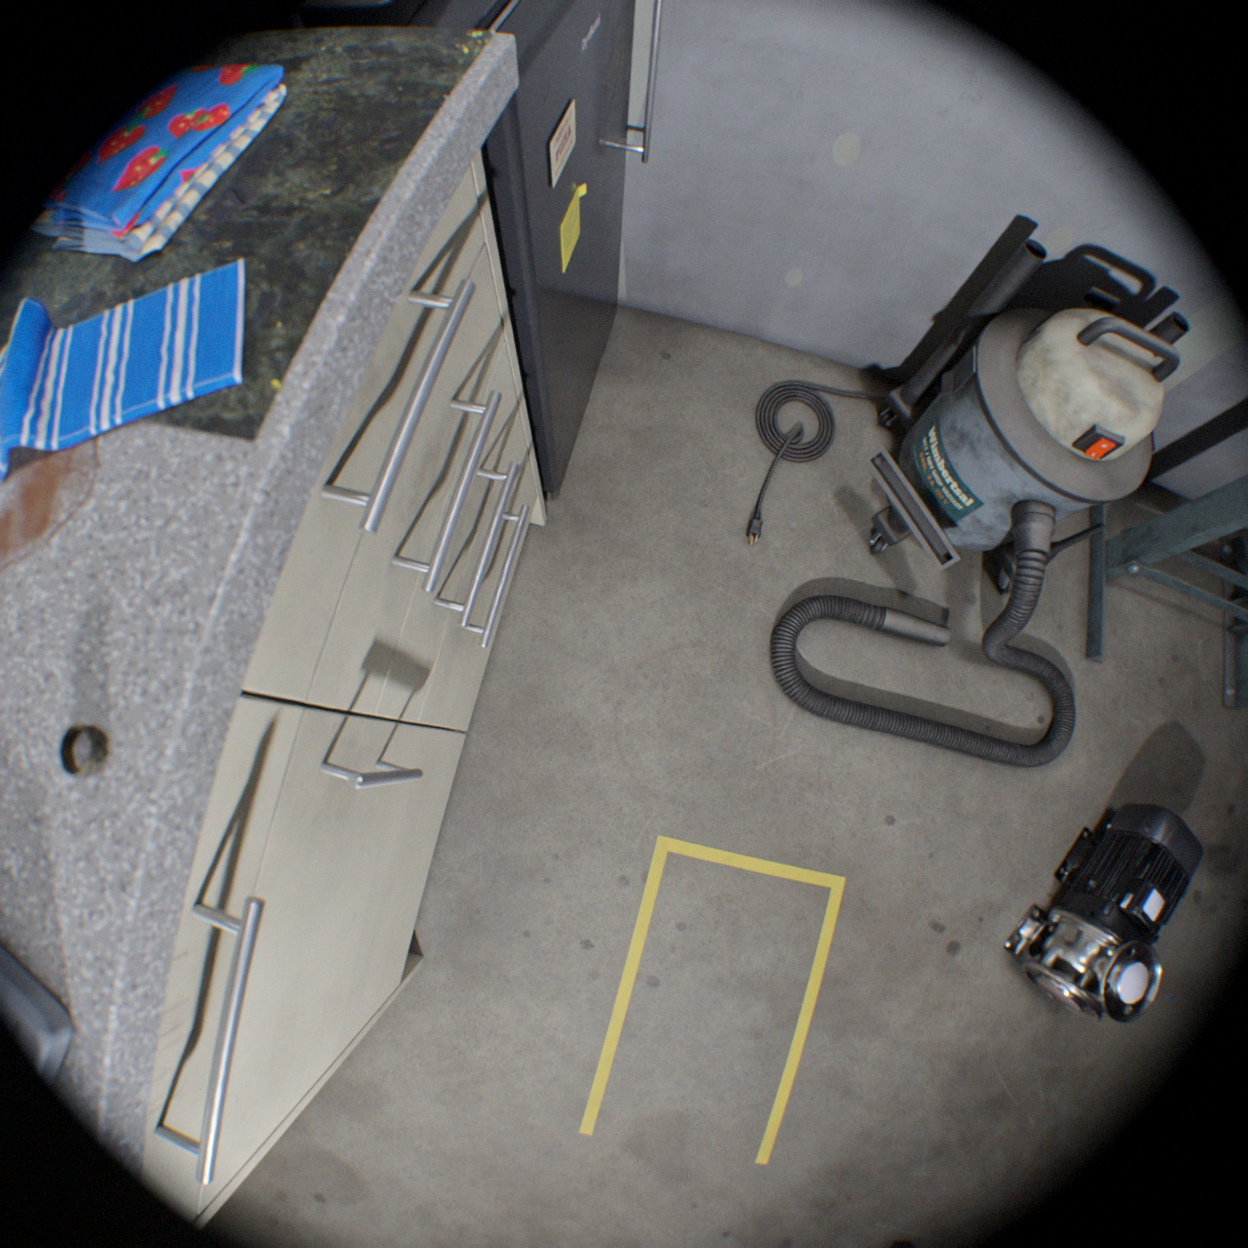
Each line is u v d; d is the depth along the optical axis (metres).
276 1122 0.462
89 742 0.205
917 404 1.152
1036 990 1.031
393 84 0.290
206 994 0.328
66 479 0.237
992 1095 0.986
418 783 0.742
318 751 0.439
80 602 0.226
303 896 0.461
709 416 1.247
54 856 0.205
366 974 0.684
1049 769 1.121
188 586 0.229
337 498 0.355
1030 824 1.098
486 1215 0.923
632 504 1.202
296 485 0.263
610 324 1.199
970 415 0.870
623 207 1.024
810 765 1.112
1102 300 0.755
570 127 0.535
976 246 0.875
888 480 1.037
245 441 0.243
